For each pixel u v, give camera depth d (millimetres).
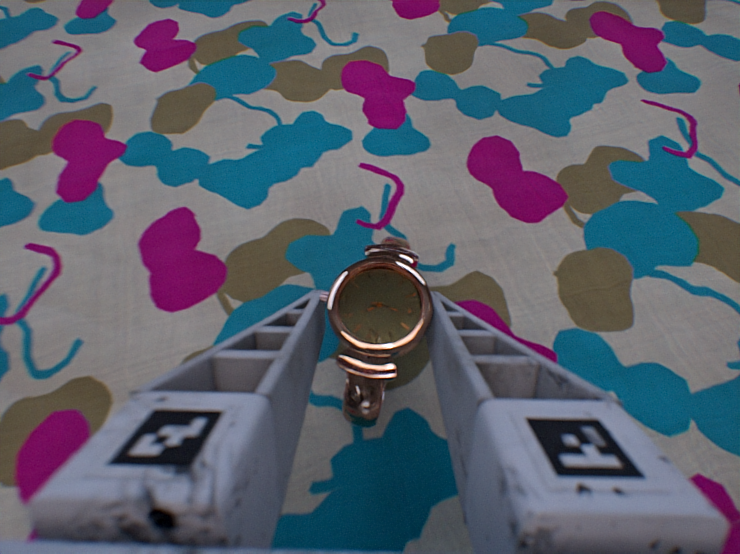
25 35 256
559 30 244
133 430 58
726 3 253
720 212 180
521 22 248
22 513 131
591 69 227
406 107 216
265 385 70
